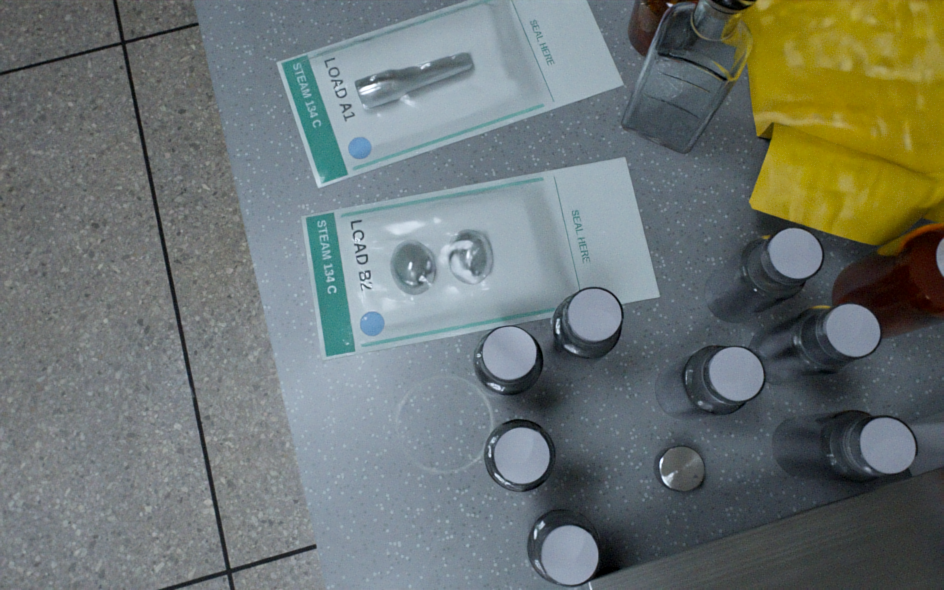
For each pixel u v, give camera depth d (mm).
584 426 444
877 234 427
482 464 440
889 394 446
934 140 435
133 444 1329
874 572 358
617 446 441
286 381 452
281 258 469
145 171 1440
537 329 457
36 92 1479
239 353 1362
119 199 1429
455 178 479
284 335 458
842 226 428
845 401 446
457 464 440
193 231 1413
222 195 1428
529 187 476
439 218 472
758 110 482
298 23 504
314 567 1280
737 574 358
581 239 468
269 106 491
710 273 463
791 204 430
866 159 431
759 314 458
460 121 486
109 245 1409
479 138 485
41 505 1308
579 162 480
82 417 1340
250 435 1330
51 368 1360
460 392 449
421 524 433
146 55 1494
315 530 433
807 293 460
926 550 359
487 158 482
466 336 457
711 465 438
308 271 467
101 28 1508
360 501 436
